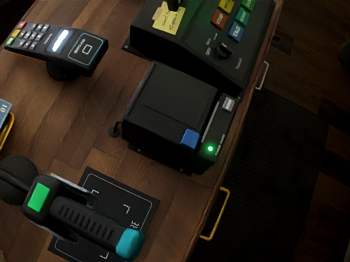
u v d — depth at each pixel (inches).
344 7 87.40
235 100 25.12
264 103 72.96
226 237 63.72
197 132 23.83
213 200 29.45
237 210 65.54
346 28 84.74
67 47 25.31
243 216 65.31
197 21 28.46
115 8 31.92
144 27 27.37
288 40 79.47
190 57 28.34
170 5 26.75
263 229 65.08
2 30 43.05
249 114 71.68
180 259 26.18
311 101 75.30
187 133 23.30
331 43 81.81
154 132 23.44
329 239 66.47
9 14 41.00
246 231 64.53
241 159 68.60
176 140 23.47
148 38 28.24
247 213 65.58
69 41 25.56
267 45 33.08
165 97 24.19
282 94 74.58
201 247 62.62
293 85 75.76
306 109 74.19
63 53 25.12
